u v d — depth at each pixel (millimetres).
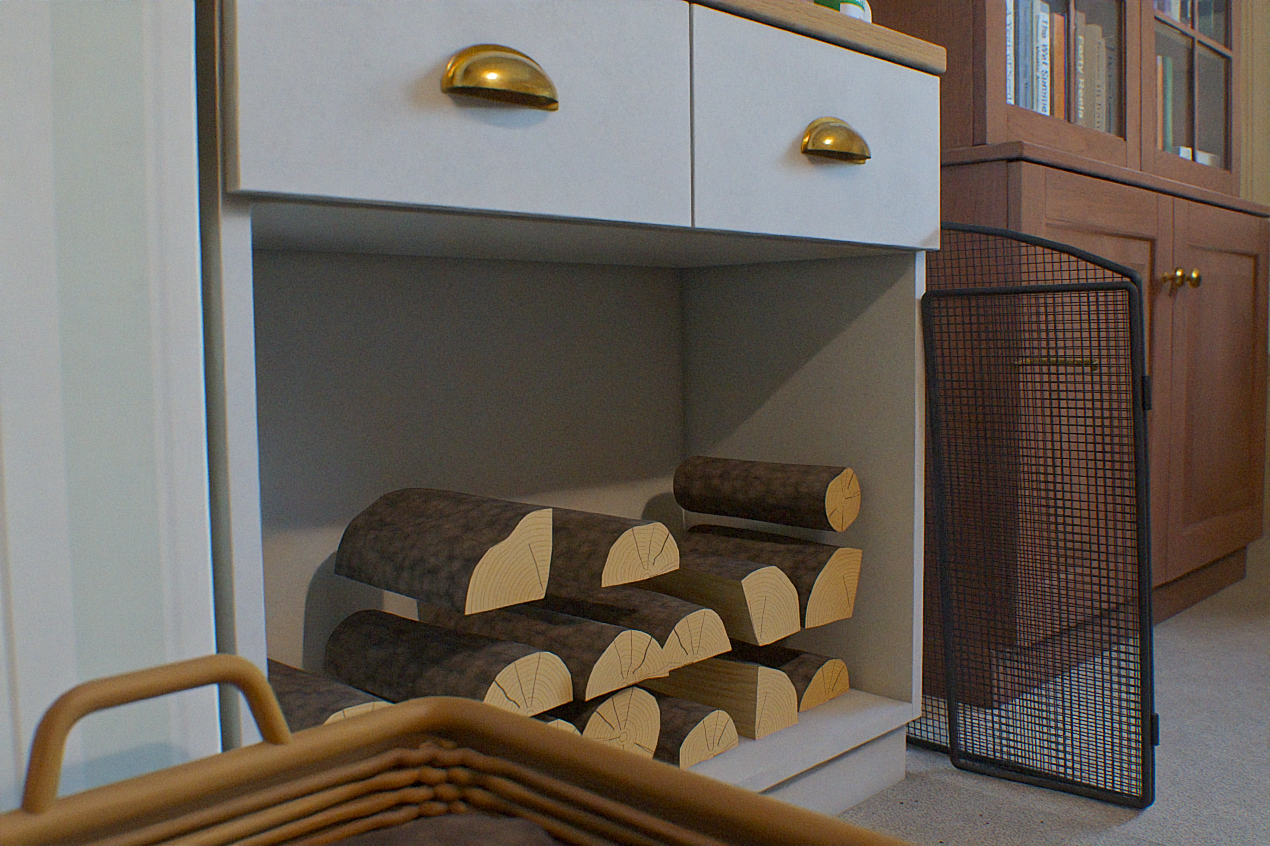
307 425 1099
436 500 1032
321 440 1110
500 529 930
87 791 533
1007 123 1529
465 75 754
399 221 825
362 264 1134
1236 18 2199
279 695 854
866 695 1287
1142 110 1864
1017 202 1453
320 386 1107
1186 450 1933
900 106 1152
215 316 684
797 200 1036
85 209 603
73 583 607
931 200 1201
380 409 1156
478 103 779
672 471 1469
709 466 1354
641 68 888
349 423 1131
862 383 1279
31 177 583
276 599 1082
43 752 517
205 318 694
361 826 632
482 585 901
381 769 640
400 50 733
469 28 771
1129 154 1830
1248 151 2871
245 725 697
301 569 1100
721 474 1327
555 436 1325
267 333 1065
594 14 851
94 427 612
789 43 1019
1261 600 2096
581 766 594
